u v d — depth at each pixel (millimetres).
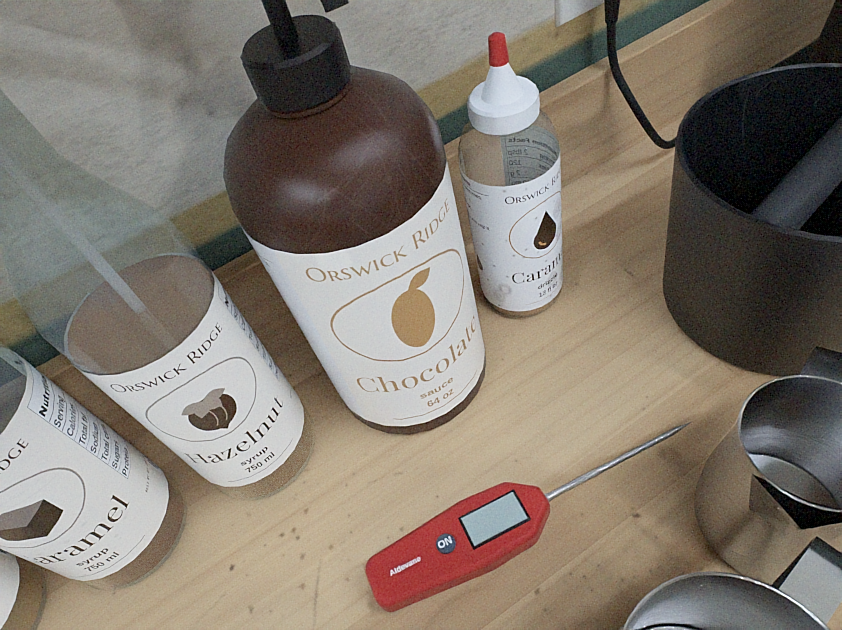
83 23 282
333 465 390
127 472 330
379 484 376
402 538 334
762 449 335
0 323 349
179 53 312
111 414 407
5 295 340
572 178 513
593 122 484
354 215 246
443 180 275
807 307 310
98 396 392
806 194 307
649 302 423
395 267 273
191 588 357
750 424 308
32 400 273
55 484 285
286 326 442
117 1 284
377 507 366
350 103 248
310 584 345
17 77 281
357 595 336
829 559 214
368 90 254
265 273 402
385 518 361
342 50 239
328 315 294
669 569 314
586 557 325
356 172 240
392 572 323
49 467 280
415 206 261
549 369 404
